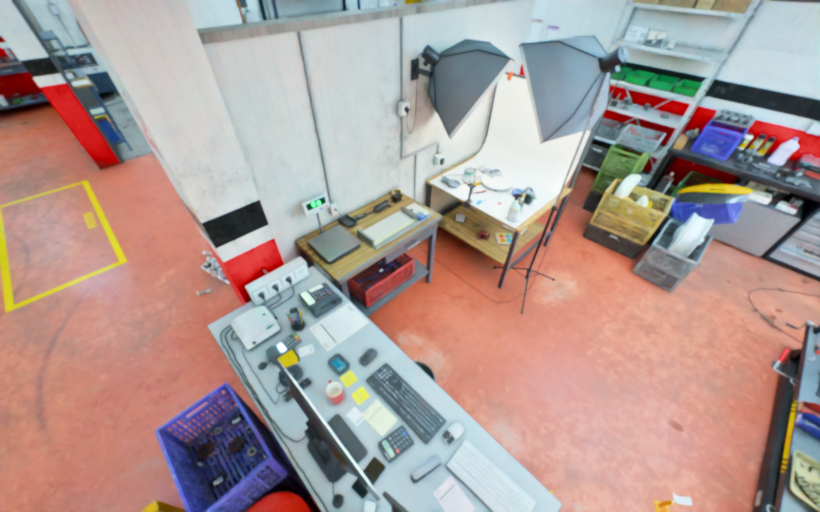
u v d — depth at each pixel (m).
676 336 2.971
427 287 3.354
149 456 2.232
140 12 1.185
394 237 2.581
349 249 2.420
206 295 3.242
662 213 3.250
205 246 3.756
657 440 2.345
